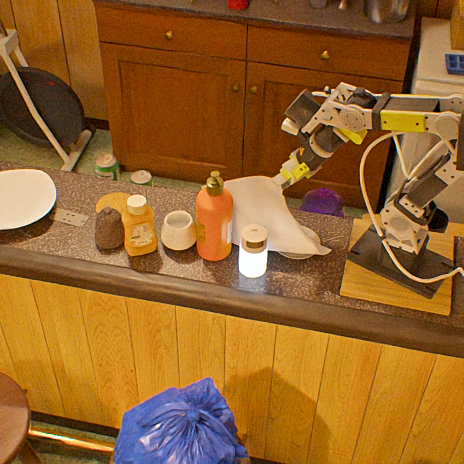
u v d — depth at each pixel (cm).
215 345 204.4
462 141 135.3
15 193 183.6
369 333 157.2
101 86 360.6
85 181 188.3
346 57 282.5
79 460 250.6
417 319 157.8
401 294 160.9
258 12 279.9
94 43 344.2
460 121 133.4
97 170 203.1
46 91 330.3
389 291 161.5
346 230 177.3
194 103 313.2
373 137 305.2
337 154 315.4
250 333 197.2
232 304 161.1
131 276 165.0
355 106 142.8
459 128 133.9
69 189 186.1
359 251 168.4
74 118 337.9
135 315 202.8
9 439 174.0
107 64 308.9
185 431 154.7
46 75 323.8
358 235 173.4
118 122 329.3
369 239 171.1
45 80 324.8
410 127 139.4
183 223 173.5
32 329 218.7
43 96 332.4
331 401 210.9
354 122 144.0
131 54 302.9
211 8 281.6
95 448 233.9
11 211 179.0
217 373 213.6
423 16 300.4
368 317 157.8
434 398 199.4
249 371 209.4
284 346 197.9
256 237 159.2
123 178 352.3
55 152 365.2
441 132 136.3
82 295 201.7
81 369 228.2
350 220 179.7
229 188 164.9
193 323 199.6
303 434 226.3
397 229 156.3
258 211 166.2
